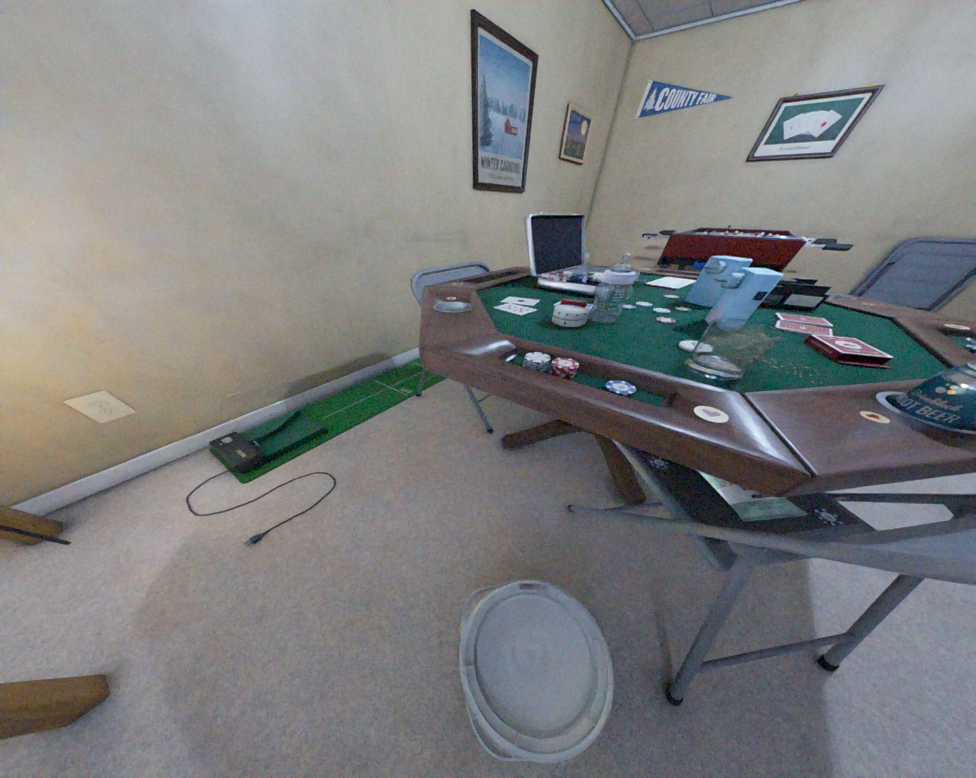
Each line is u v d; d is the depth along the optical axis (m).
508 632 0.521
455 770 0.501
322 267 1.169
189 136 0.757
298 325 1.212
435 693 0.581
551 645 0.506
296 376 1.319
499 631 0.522
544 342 0.522
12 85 0.566
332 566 0.783
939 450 0.283
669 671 0.613
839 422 0.319
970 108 1.499
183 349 0.965
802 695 0.585
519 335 0.549
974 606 0.722
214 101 0.760
